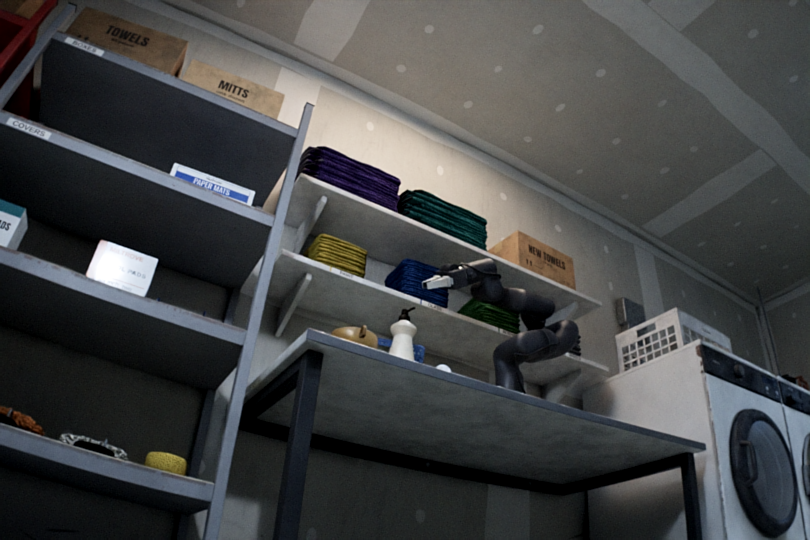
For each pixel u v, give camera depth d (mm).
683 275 3773
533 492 2244
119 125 1789
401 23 2451
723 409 1974
